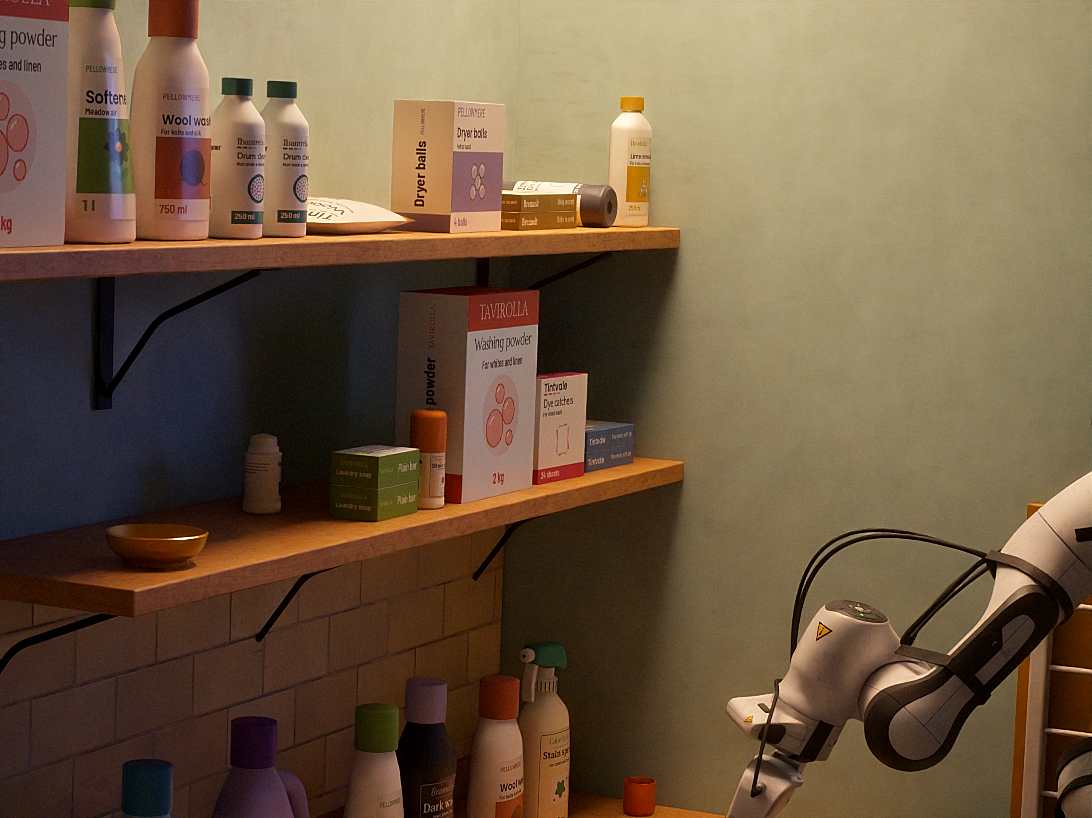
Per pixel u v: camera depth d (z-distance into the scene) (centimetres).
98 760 286.5
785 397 351.1
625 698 364.5
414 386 309.6
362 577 335.3
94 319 280.9
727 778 358.7
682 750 361.3
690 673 360.0
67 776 281.6
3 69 229.6
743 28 349.9
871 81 342.8
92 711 284.8
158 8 256.5
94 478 283.2
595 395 363.1
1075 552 296.6
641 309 359.2
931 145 339.9
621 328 360.7
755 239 351.3
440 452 302.7
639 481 344.8
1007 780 341.6
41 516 275.3
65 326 276.5
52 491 276.7
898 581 346.1
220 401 304.1
